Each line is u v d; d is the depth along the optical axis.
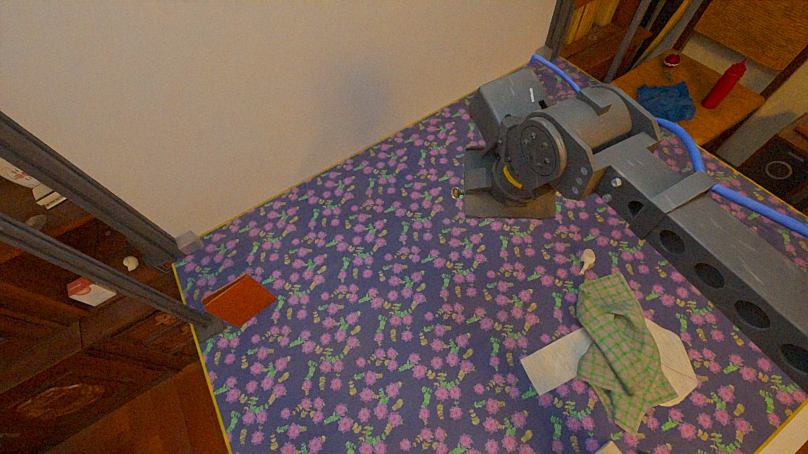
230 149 0.774
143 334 1.212
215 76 0.650
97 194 0.645
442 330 0.731
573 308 0.731
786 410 0.613
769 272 0.196
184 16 0.561
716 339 0.679
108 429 1.442
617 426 0.622
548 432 0.626
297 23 0.662
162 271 1.108
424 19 0.808
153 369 1.392
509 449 0.618
